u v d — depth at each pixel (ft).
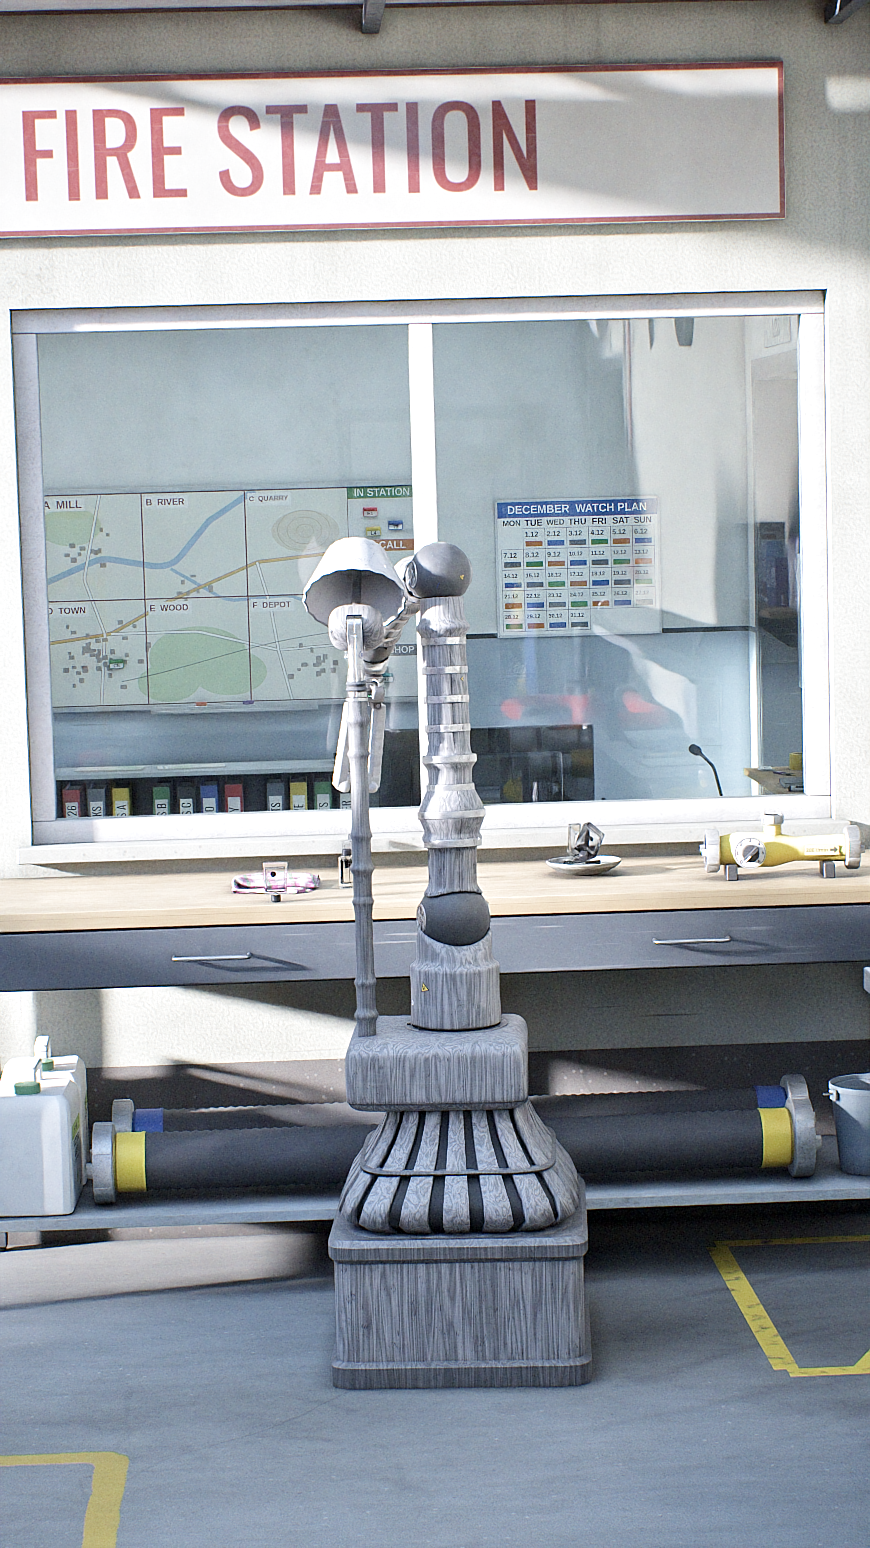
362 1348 19.211
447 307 22.697
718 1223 23.182
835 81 22.539
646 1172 22.143
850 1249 22.304
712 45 22.466
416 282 22.534
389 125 22.310
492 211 22.411
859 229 22.659
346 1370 19.198
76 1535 16.674
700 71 22.384
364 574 19.902
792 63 22.509
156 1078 23.039
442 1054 19.357
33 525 22.714
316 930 21.014
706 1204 21.445
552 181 22.411
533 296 22.676
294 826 23.038
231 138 22.262
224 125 22.250
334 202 22.347
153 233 22.308
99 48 22.244
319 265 22.485
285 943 21.013
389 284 22.525
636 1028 23.194
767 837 21.586
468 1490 17.235
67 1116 21.249
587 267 22.586
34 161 22.207
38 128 22.184
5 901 21.519
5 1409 18.993
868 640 22.979
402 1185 19.311
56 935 20.926
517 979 23.108
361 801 19.508
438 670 19.616
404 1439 18.182
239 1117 22.303
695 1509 16.816
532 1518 16.744
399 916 21.024
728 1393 18.910
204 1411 18.839
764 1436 18.051
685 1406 18.672
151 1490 17.386
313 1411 18.778
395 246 22.499
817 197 22.619
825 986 23.235
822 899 21.162
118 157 22.234
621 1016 23.178
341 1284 19.201
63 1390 19.359
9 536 22.573
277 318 22.642
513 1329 19.158
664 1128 21.645
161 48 22.267
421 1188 19.226
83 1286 21.864
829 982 23.233
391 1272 19.151
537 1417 18.535
